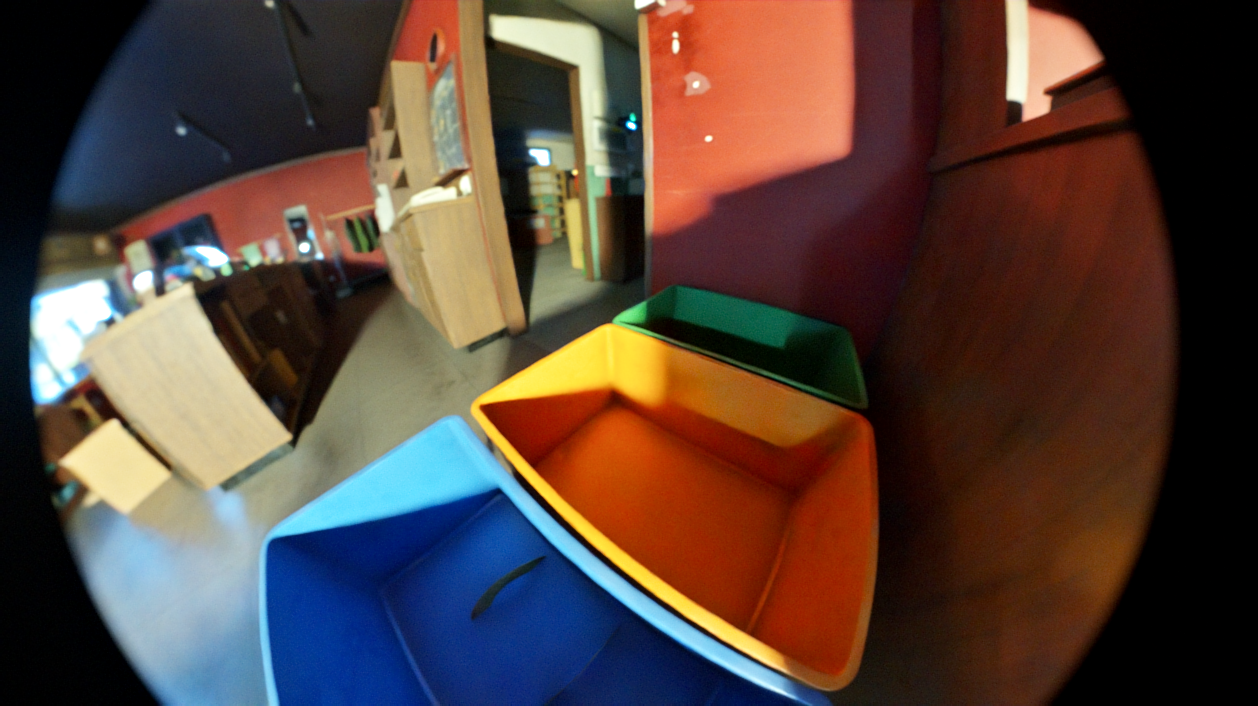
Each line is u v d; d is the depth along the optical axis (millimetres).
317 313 1714
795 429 271
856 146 249
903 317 267
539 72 2061
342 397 1058
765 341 513
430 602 198
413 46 897
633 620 200
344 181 2852
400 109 952
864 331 366
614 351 455
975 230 111
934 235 192
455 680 125
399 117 973
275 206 2067
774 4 185
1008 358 70
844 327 383
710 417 366
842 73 198
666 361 380
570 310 1890
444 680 122
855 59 171
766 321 493
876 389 305
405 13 748
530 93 2574
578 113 1665
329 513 150
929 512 105
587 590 233
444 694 108
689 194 496
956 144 114
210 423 365
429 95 982
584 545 225
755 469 343
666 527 301
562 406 407
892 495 167
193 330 299
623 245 2154
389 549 208
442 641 160
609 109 1734
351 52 888
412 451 223
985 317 100
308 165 2251
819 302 412
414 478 229
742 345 557
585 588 236
